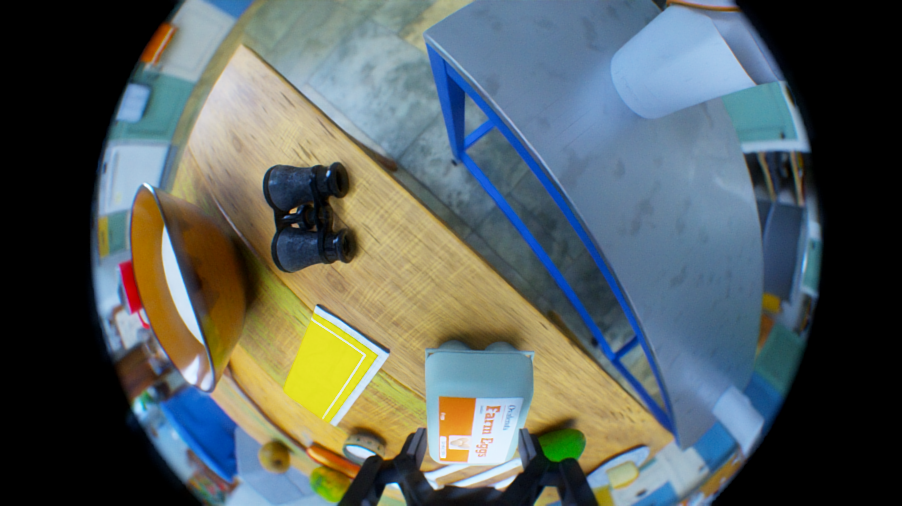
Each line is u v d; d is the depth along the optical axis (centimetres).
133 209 9.6
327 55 84.2
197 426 48.2
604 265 24.0
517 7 16.9
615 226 20.8
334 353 23.0
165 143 77.1
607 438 26.3
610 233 20.9
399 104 89.0
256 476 35.8
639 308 22.4
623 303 25.7
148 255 13.6
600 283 100.9
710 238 20.5
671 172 19.4
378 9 79.1
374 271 21.6
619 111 18.6
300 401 25.0
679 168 19.2
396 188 20.1
